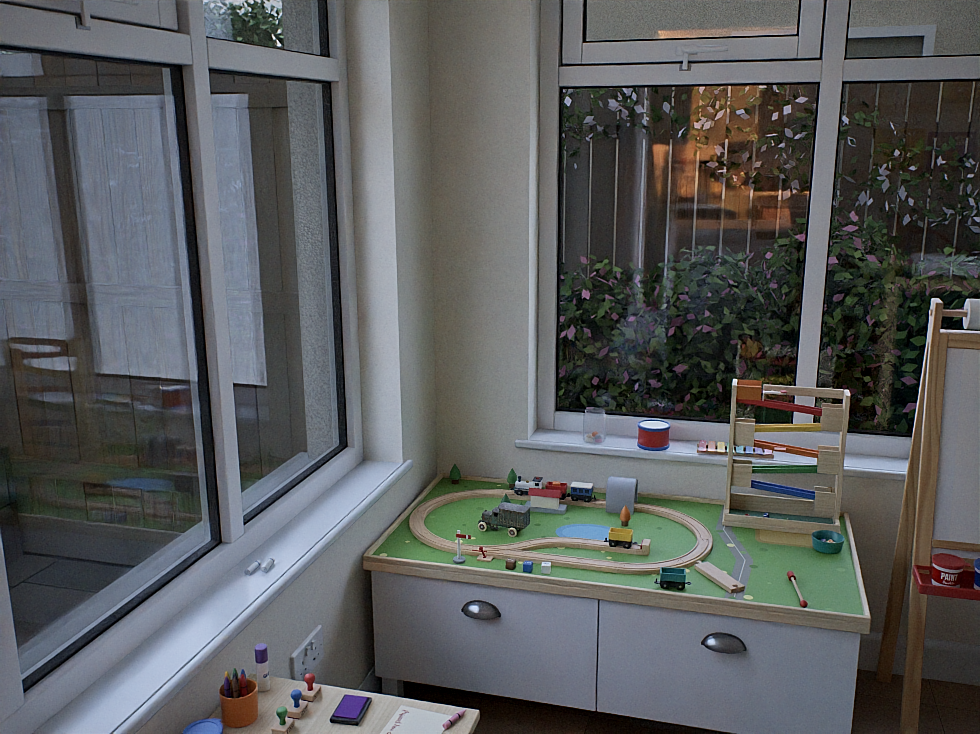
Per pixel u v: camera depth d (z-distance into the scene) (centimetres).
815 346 272.6
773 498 265.0
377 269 258.3
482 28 264.4
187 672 167.0
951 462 224.7
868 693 266.6
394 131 249.0
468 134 272.7
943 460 225.1
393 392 266.0
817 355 273.0
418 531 254.9
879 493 266.0
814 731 220.6
